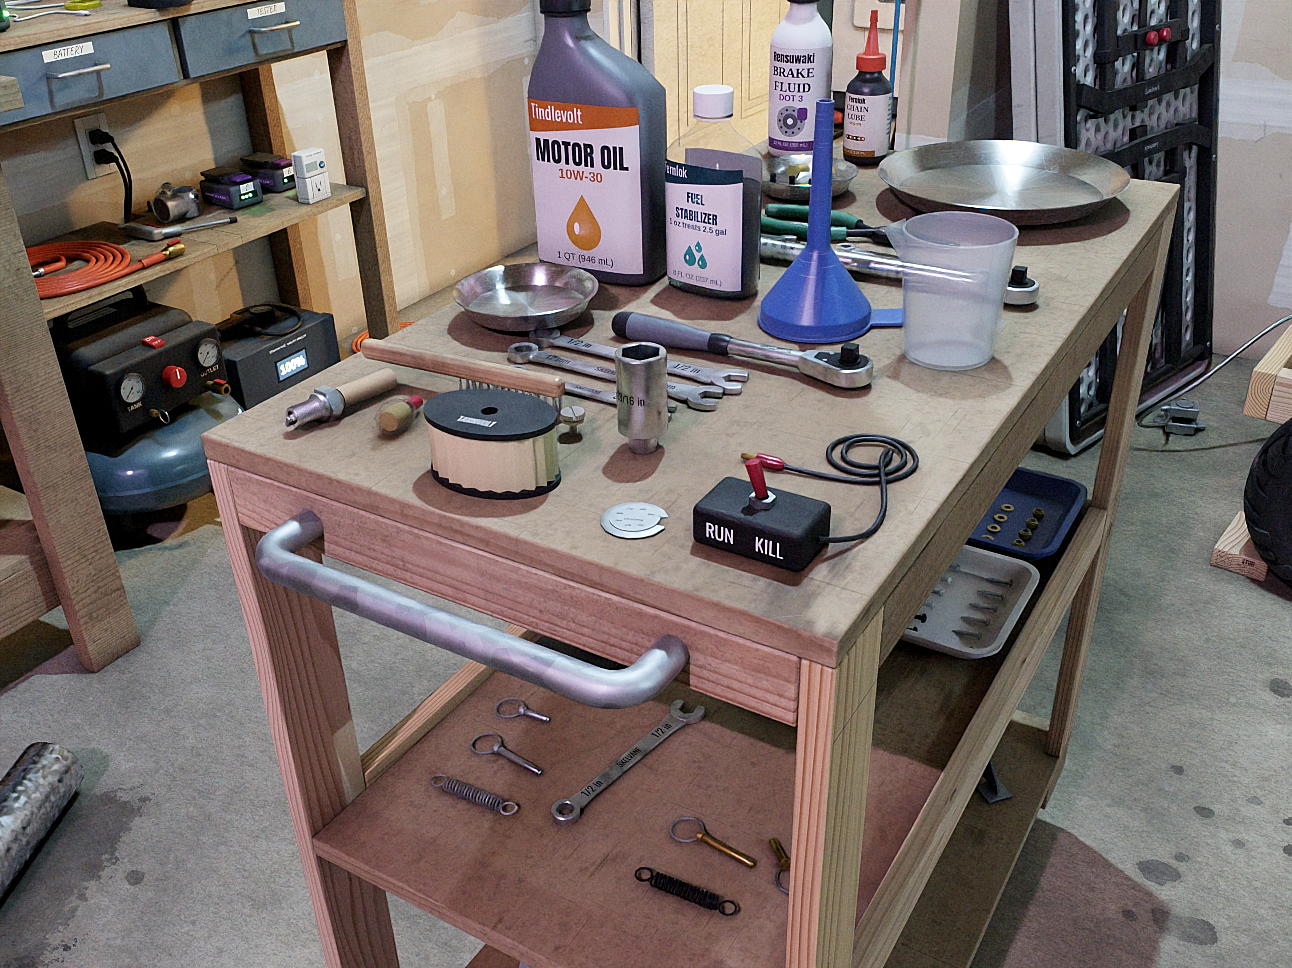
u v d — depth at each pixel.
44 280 2.089
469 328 0.915
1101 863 1.539
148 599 2.107
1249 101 2.588
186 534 2.289
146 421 2.173
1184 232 2.600
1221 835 1.573
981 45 2.279
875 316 0.901
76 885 1.556
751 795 0.970
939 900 1.297
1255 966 1.401
